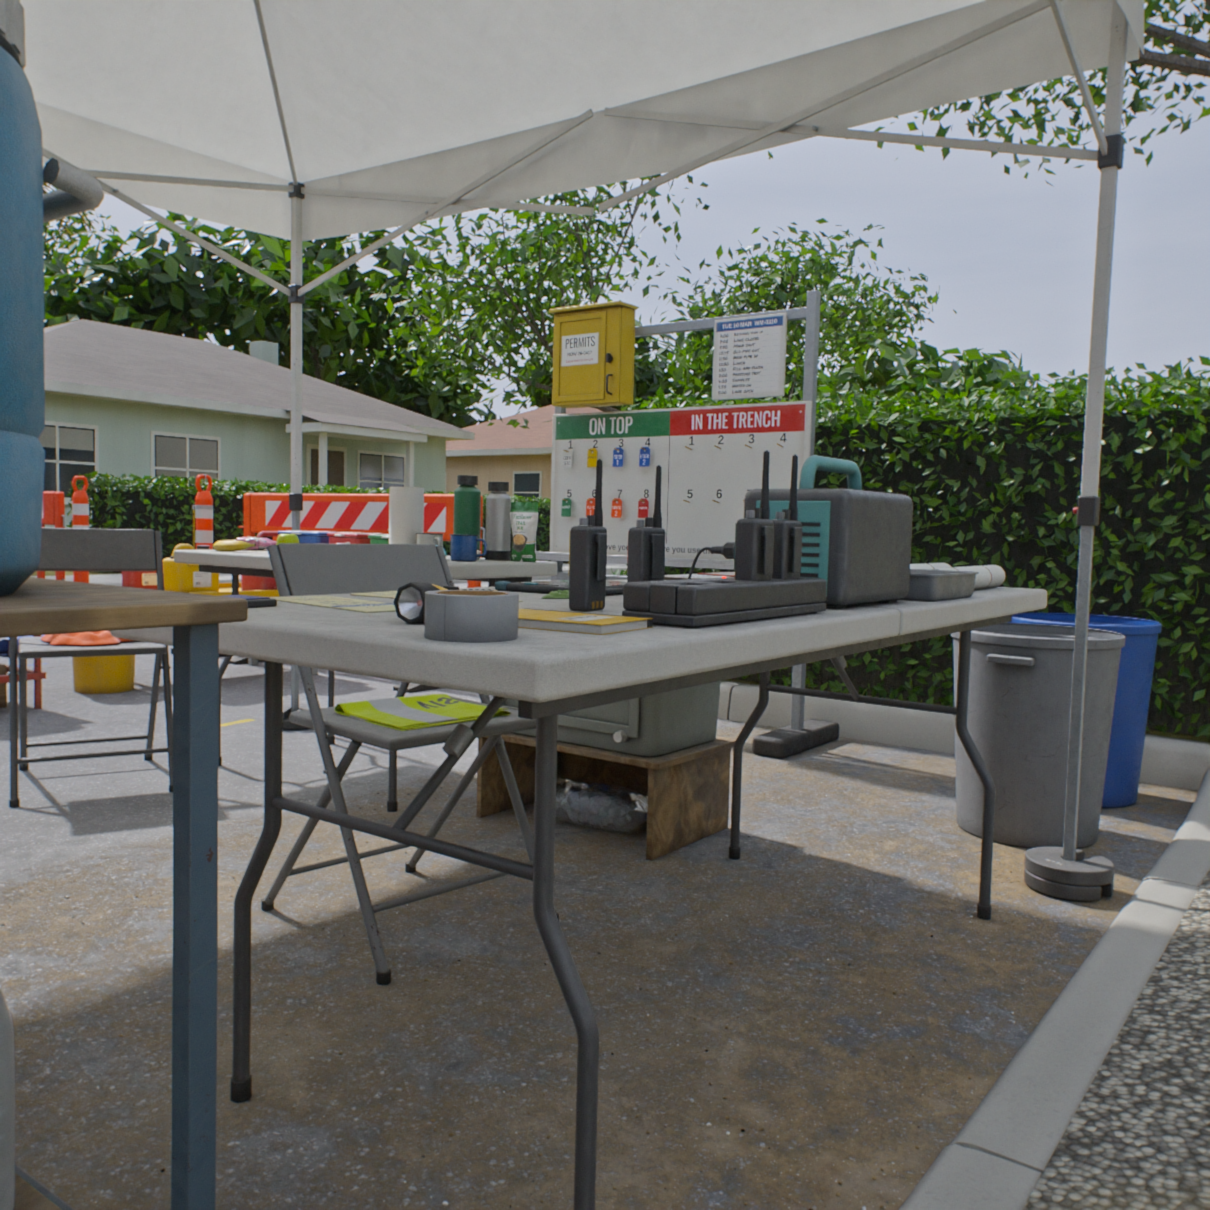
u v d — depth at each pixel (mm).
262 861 1527
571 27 3049
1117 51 2460
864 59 2868
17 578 790
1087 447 2529
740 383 4259
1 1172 915
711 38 2978
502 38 3154
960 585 2011
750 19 2883
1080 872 2510
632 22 2981
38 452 802
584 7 2967
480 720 1480
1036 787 2908
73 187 848
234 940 1563
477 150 3708
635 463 4579
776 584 1457
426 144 3795
